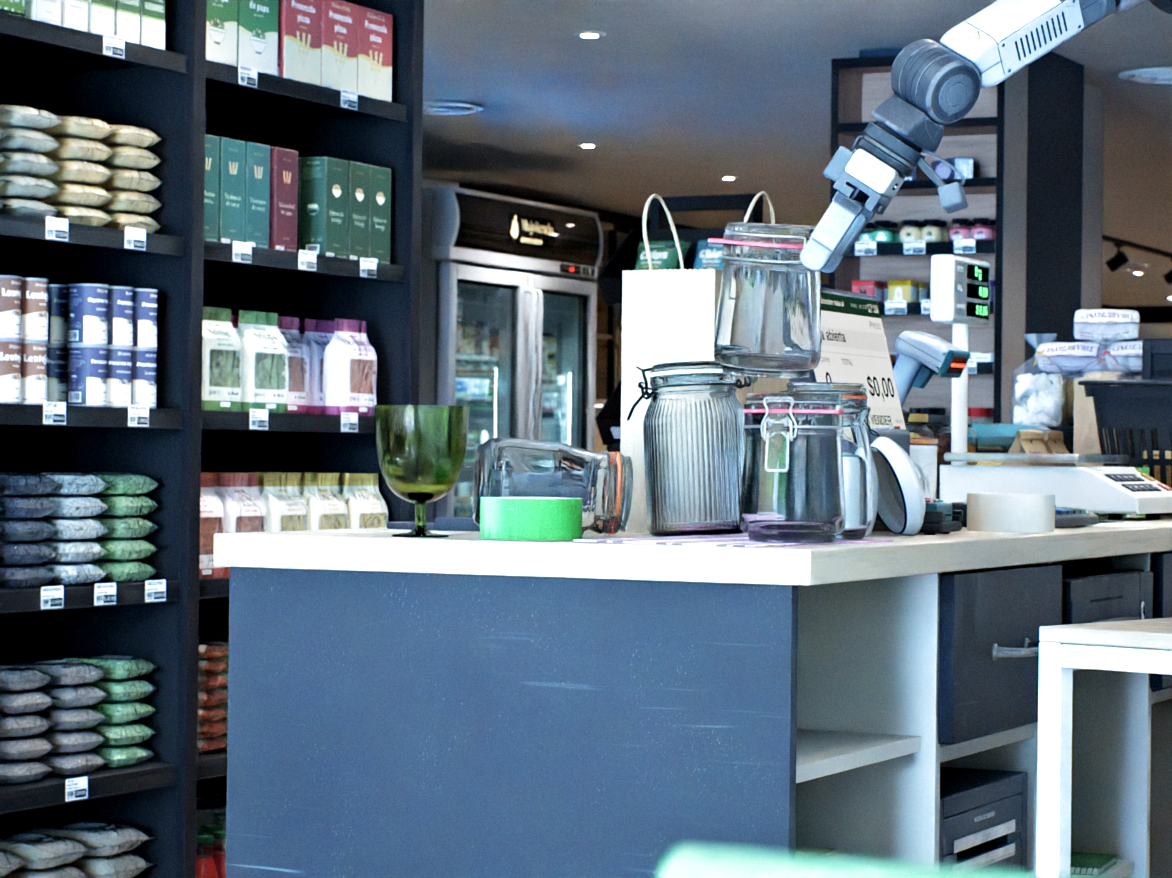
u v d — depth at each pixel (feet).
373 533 10.919
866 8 25.186
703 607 9.794
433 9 25.538
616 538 10.348
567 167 39.432
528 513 10.163
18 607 16.046
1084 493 14.890
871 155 9.816
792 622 9.656
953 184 9.822
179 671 17.471
